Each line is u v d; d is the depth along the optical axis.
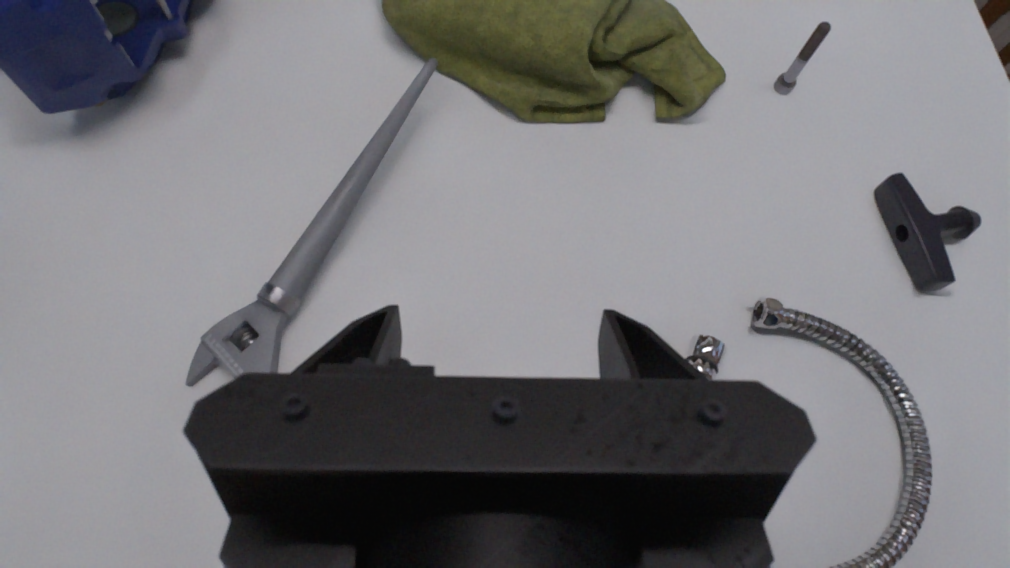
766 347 0.450
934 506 0.419
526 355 0.433
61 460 0.384
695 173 0.499
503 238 0.464
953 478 0.427
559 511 0.124
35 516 0.372
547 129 0.502
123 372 0.407
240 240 0.446
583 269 0.460
